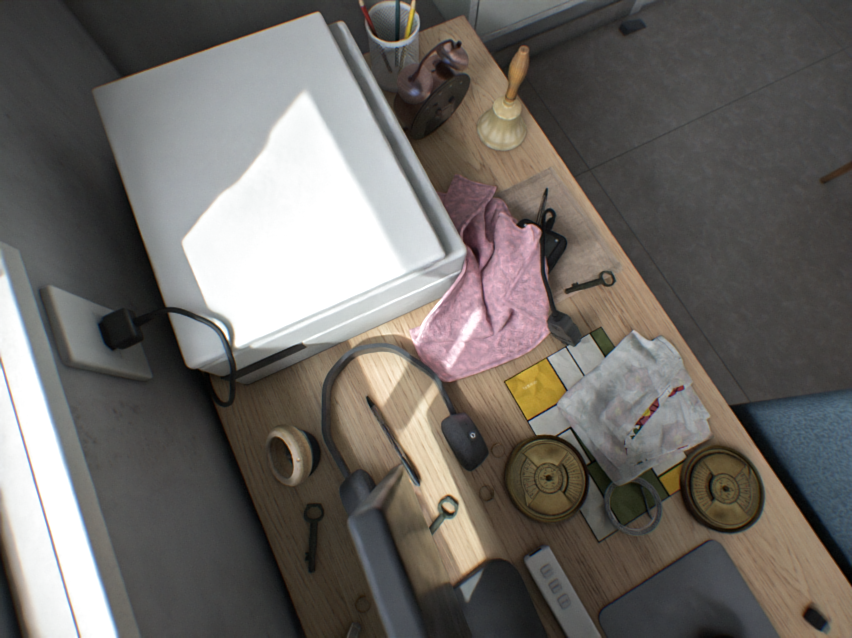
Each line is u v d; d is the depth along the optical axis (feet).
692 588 1.848
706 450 1.970
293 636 1.784
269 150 1.722
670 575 1.859
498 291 2.025
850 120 5.481
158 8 3.187
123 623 0.942
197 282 1.574
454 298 2.050
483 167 2.364
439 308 1.993
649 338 2.140
